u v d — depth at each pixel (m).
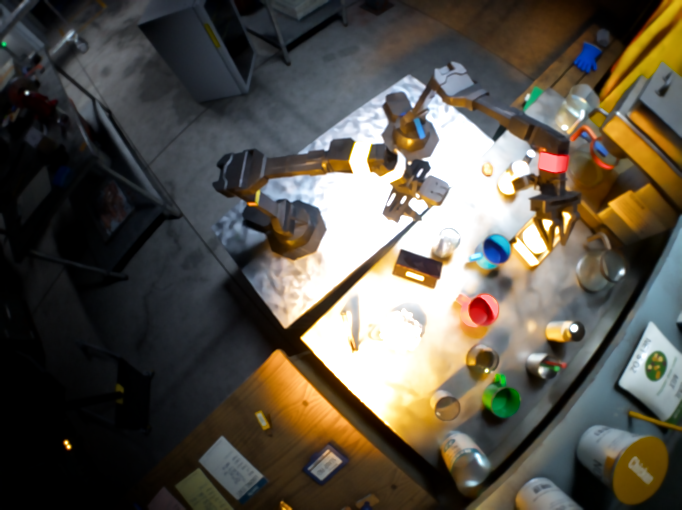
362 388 0.828
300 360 0.977
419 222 0.909
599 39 1.375
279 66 2.190
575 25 2.063
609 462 0.277
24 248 1.085
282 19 2.026
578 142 0.841
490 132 1.895
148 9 1.391
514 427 0.757
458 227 0.894
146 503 0.795
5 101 1.308
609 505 0.327
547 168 0.524
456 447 0.667
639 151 0.525
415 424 0.792
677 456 0.302
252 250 1.076
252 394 0.852
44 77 1.379
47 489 1.460
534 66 1.988
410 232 0.905
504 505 0.354
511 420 0.763
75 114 1.236
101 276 1.973
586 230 0.849
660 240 0.738
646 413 0.352
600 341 0.710
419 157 1.078
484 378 0.798
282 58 2.209
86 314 1.925
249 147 2.043
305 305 1.018
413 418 0.796
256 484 0.789
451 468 0.615
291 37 1.962
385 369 0.833
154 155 2.140
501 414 0.721
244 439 0.824
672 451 0.317
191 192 2.020
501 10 2.151
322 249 1.051
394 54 2.110
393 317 0.836
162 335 1.828
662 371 0.336
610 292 0.801
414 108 0.899
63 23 3.063
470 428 0.772
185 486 0.801
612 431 0.317
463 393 0.796
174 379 1.760
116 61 2.531
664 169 0.496
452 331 0.836
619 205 0.679
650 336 0.361
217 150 2.070
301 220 0.968
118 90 2.401
